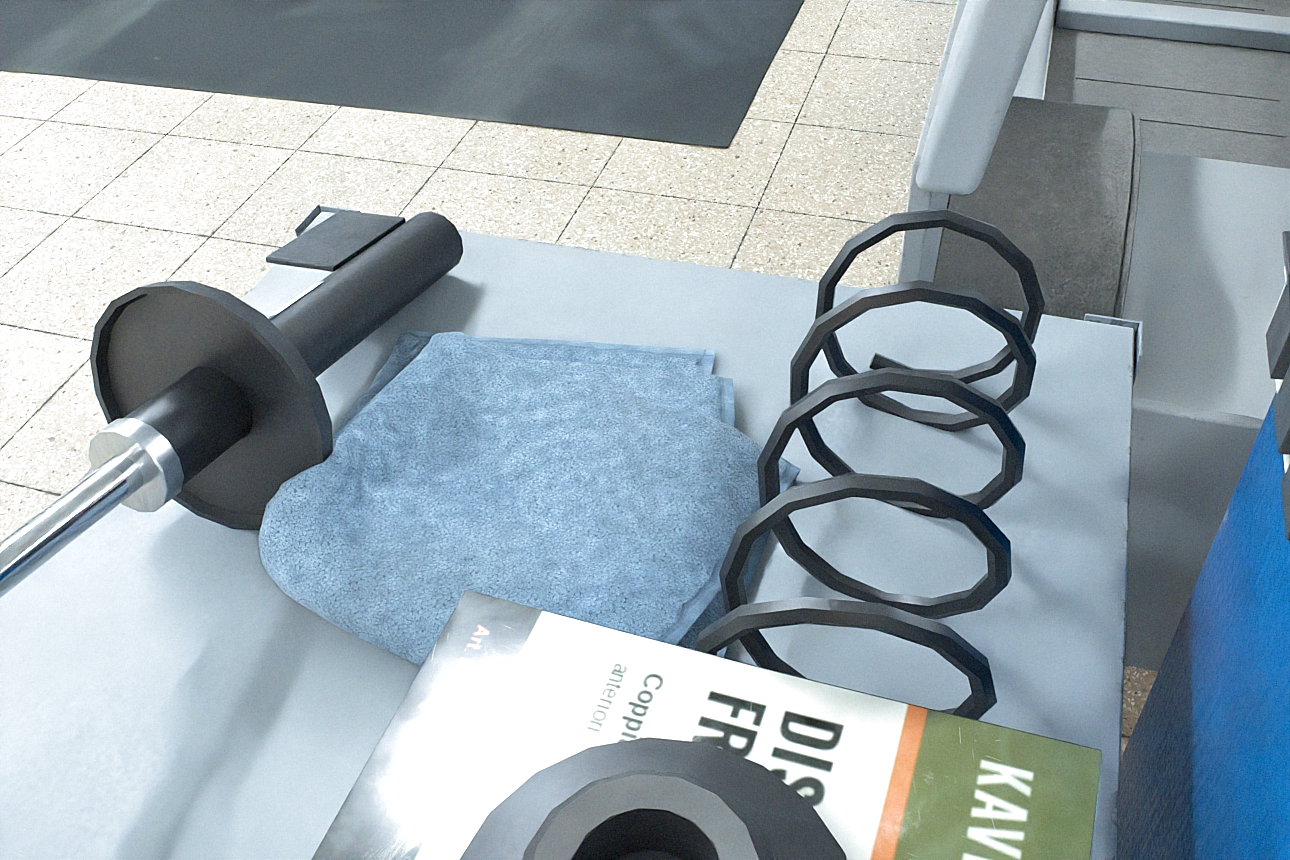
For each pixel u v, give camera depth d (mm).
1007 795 419
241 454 638
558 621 487
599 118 3014
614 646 476
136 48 3482
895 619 447
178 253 2666
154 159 2990
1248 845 462
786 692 456
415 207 2755
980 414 553
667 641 552
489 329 780
